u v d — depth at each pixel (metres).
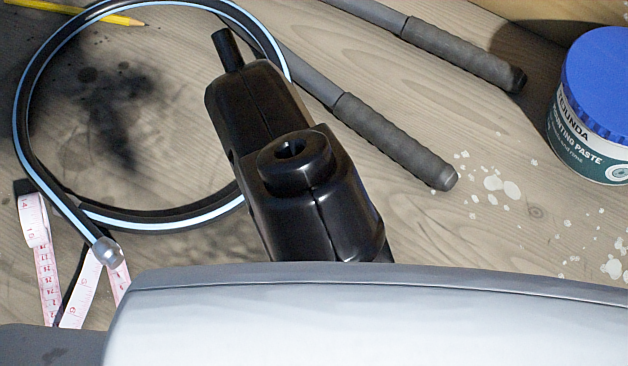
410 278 0.096
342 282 0.095
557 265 0.703
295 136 0.231
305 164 0.219
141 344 0.090
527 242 0.712
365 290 0.093
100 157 0.737
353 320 0.090
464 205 0.727
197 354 0.089
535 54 0.808
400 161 0.730
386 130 0.731
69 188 0.722
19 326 0.221
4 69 0.779
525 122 0.770
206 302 0.092
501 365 0.088
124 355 0.090
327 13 0.822
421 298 0.092
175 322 0.091
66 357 0.208
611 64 0.707
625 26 0.748
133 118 0.757
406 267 0.100
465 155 0.749
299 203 0.220
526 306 0.092
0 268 0.684
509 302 0.092
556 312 0.091
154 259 0.693
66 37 0.782
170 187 0.726
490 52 0.807
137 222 0.690
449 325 0.089
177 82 0.777
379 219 0.239
